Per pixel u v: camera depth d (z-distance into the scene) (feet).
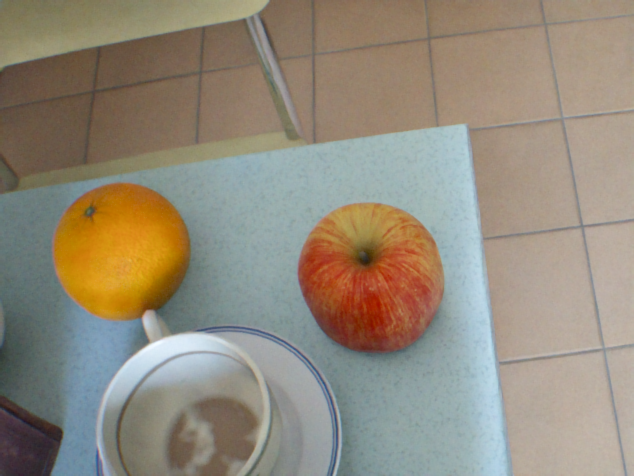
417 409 1.632
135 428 1.506
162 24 2.583
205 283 1.738
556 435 4.236
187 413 1.574
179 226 1.618
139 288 1.554
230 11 2.593
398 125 4.943
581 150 4.860
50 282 1.744
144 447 1.517
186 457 1.547
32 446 1.513
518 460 4.190
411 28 5.219
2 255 1.771
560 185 4.775
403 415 1.627
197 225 1.791
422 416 1.626
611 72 5.068
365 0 5.316
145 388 1.508
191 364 1.541
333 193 1.815
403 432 1.615
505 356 4.397
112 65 5.171
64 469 1.587
